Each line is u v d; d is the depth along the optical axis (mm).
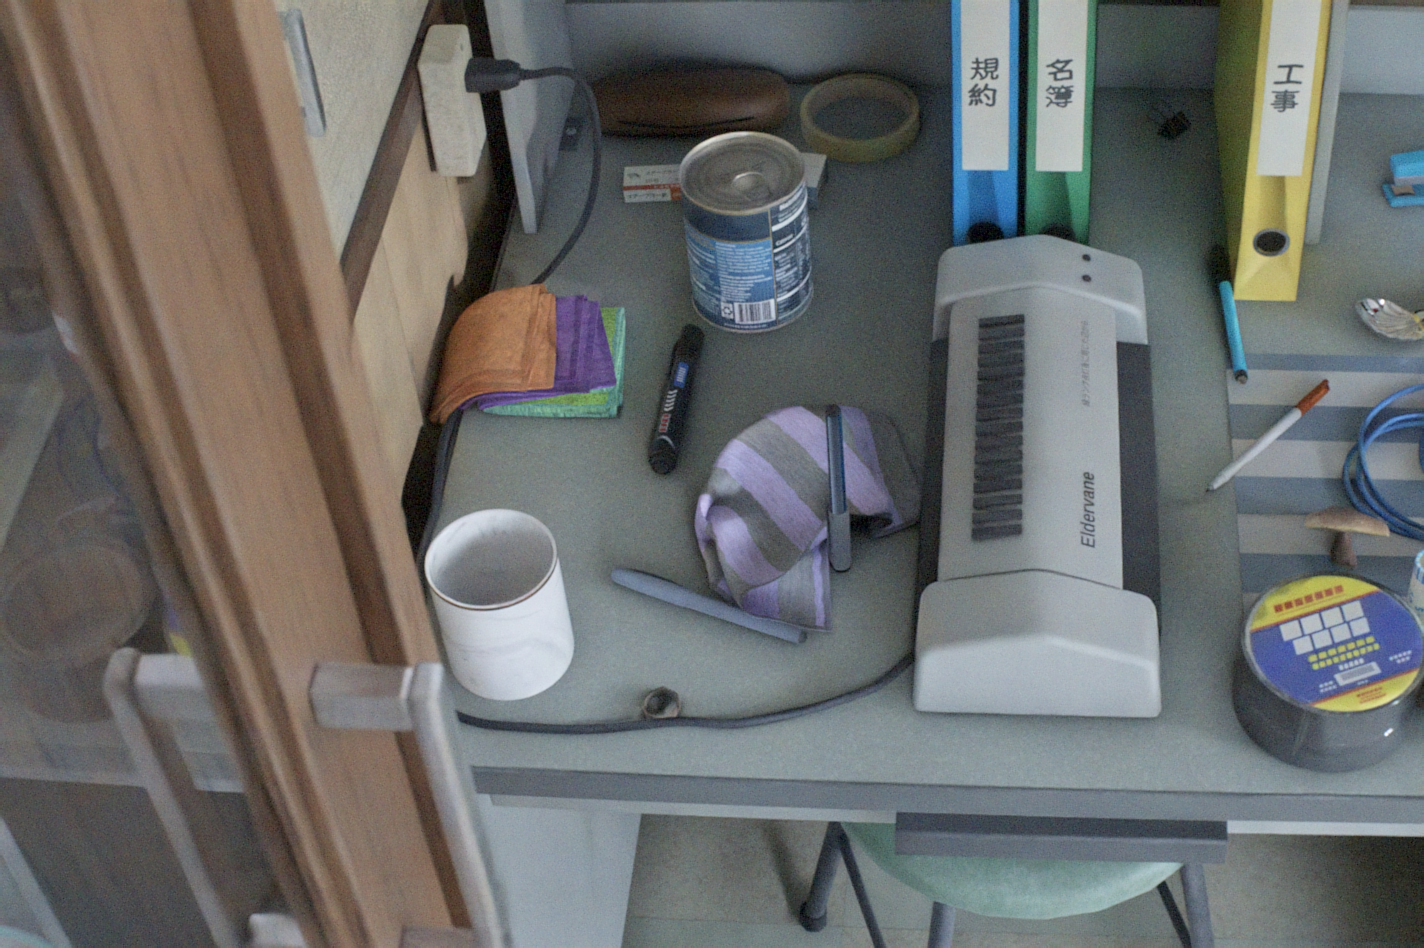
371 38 1439
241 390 366
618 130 1764
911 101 1757
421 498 1587
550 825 1709
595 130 1574
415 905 482
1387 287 1594
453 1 1617
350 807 432
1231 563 1426
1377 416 1504
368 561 428
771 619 1409
